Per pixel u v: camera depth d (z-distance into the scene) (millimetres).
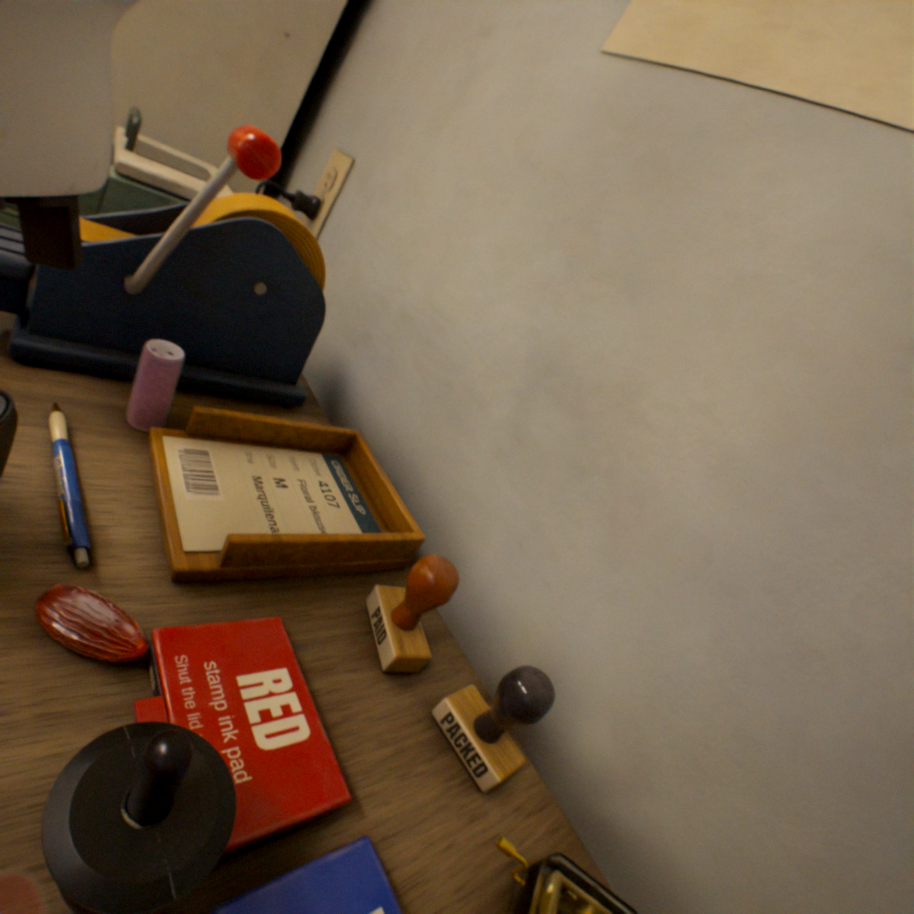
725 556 234
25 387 293
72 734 167
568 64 336
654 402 271
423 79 476
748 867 202
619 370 289
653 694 251
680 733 237
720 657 229
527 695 226
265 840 166
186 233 324
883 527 186
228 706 193
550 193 339
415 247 449
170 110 557
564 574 302
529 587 320
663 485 262
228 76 565
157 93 537
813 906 181
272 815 167
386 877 169
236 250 351
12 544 211
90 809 104
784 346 222
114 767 115
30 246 133
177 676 191
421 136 465
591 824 265
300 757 192
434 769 241
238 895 155
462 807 230
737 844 208
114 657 190
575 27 334
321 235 598
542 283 337
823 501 204
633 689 260
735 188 244
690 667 239
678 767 235
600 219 307
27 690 169
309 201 586
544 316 333
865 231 198
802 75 218
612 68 307
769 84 230
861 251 199
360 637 290
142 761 96
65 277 298
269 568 282
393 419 444
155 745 96
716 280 249
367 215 521
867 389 195
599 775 266
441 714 260
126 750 120
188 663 199
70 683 181
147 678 201
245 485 324
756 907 197
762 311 231
